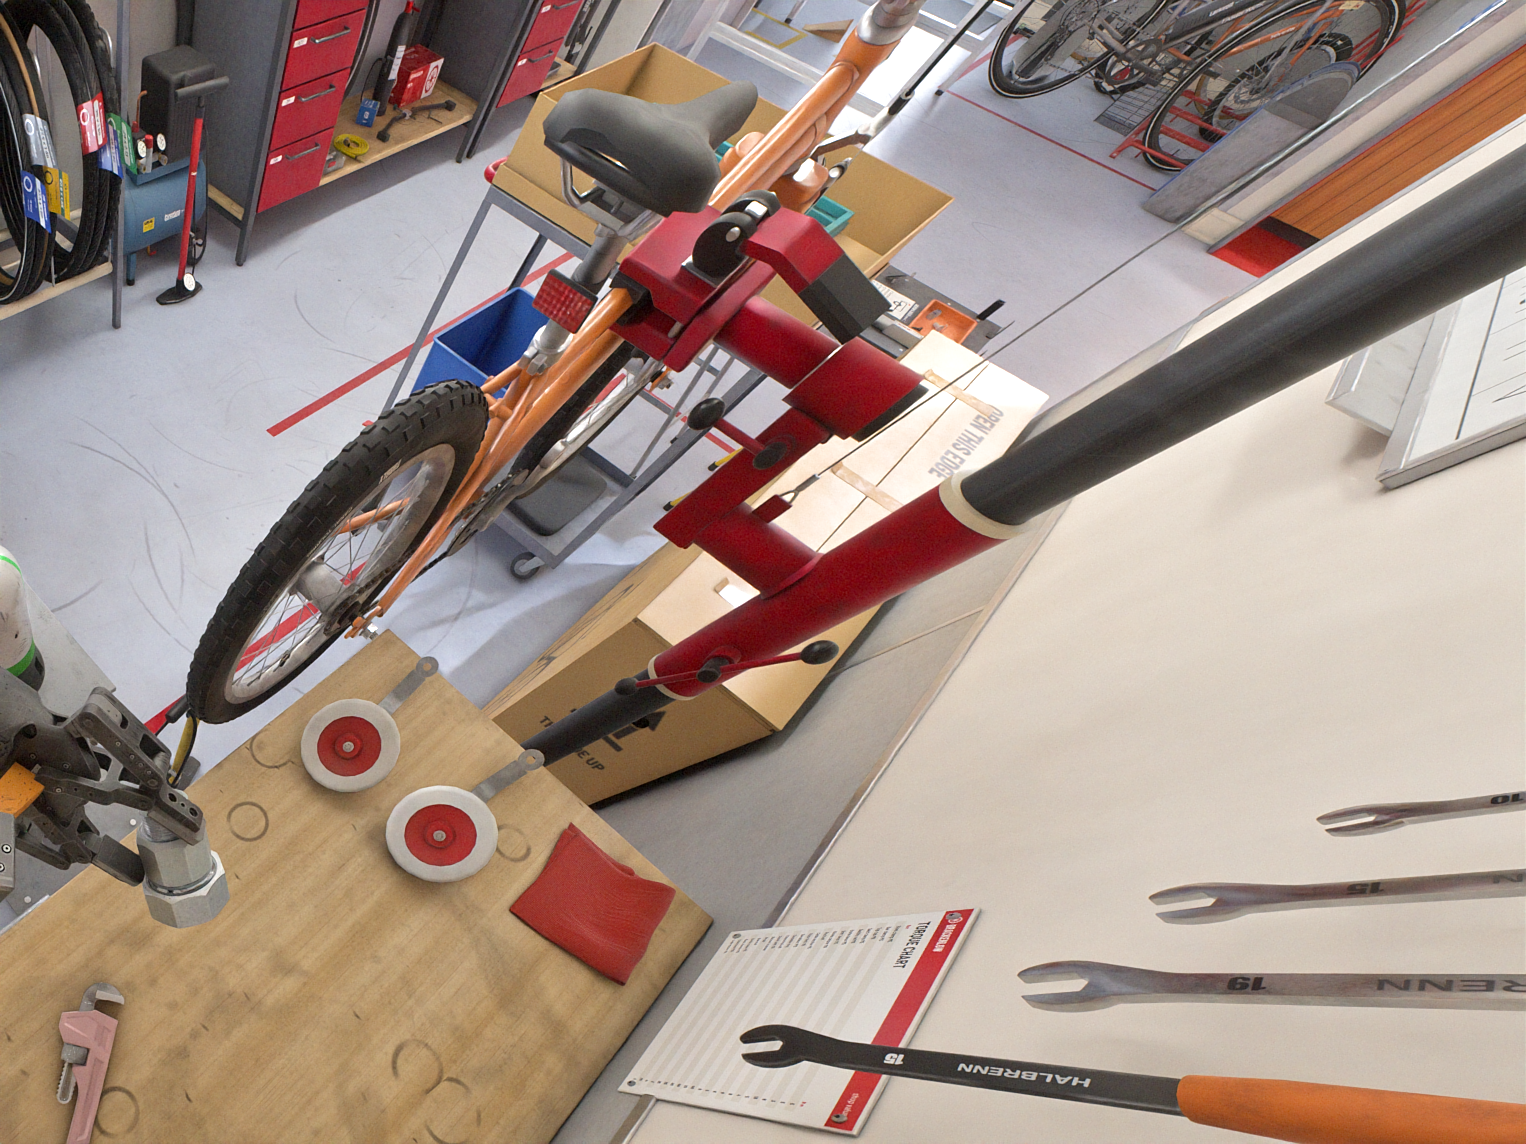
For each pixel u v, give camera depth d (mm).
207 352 2377
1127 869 427
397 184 2937
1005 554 927
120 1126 582
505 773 731
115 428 2186
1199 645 537
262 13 2003
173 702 1790
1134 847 435
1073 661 635
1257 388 388
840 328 494
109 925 650
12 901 1530
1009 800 548
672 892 680
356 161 2660
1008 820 532
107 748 273
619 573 2115
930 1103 396
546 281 491
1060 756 547
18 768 289
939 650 839
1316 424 663
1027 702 634
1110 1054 350
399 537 716
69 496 2052
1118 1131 322
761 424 2476
